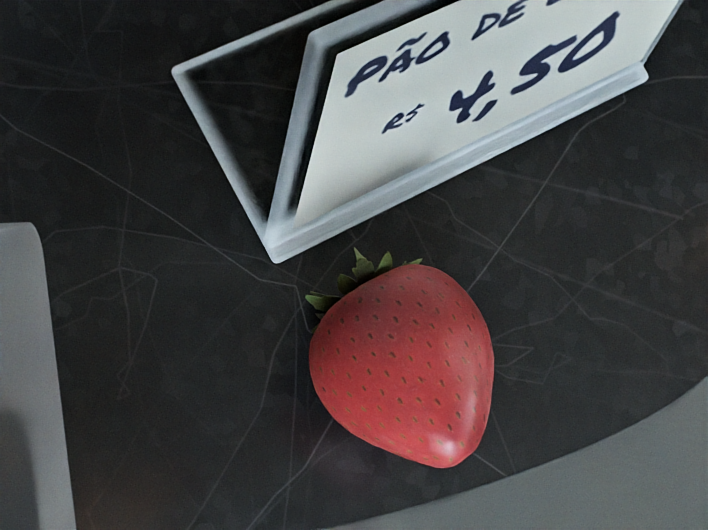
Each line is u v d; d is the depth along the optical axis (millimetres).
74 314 177
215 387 179
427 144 183
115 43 188
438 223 194
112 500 172
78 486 171
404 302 166
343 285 175
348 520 179
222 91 190
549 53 180
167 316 180
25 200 179
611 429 193
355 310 167
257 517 176
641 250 202
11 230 112
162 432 176
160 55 189
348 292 177
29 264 117
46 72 184
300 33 196
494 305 193
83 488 171
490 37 164
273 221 185
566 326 196
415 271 171
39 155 181
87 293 178
